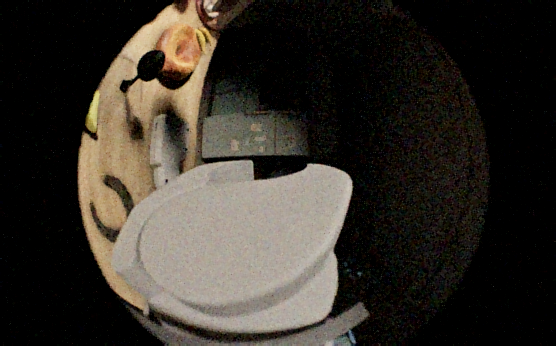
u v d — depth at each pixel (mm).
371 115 2274
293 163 2520
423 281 510
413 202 1381
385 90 1722
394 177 1906
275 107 1982
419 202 1243
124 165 110
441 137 735
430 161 1025
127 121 98
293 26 1329
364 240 2716
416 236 1161
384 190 2203
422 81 721
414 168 1386
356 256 2440
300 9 809
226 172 78
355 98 2960
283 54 1393
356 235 2750
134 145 135
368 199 2544
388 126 1936
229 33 1271
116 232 61
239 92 1466
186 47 162
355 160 3423
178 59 160
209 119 1362
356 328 649
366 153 2499
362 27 902
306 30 1427
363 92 2198
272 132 1425
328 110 2017
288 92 1948
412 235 1259
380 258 1937
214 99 1459
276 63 1781
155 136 186
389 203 2016
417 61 568
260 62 1461
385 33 743
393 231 1770
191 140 372
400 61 947
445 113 528
